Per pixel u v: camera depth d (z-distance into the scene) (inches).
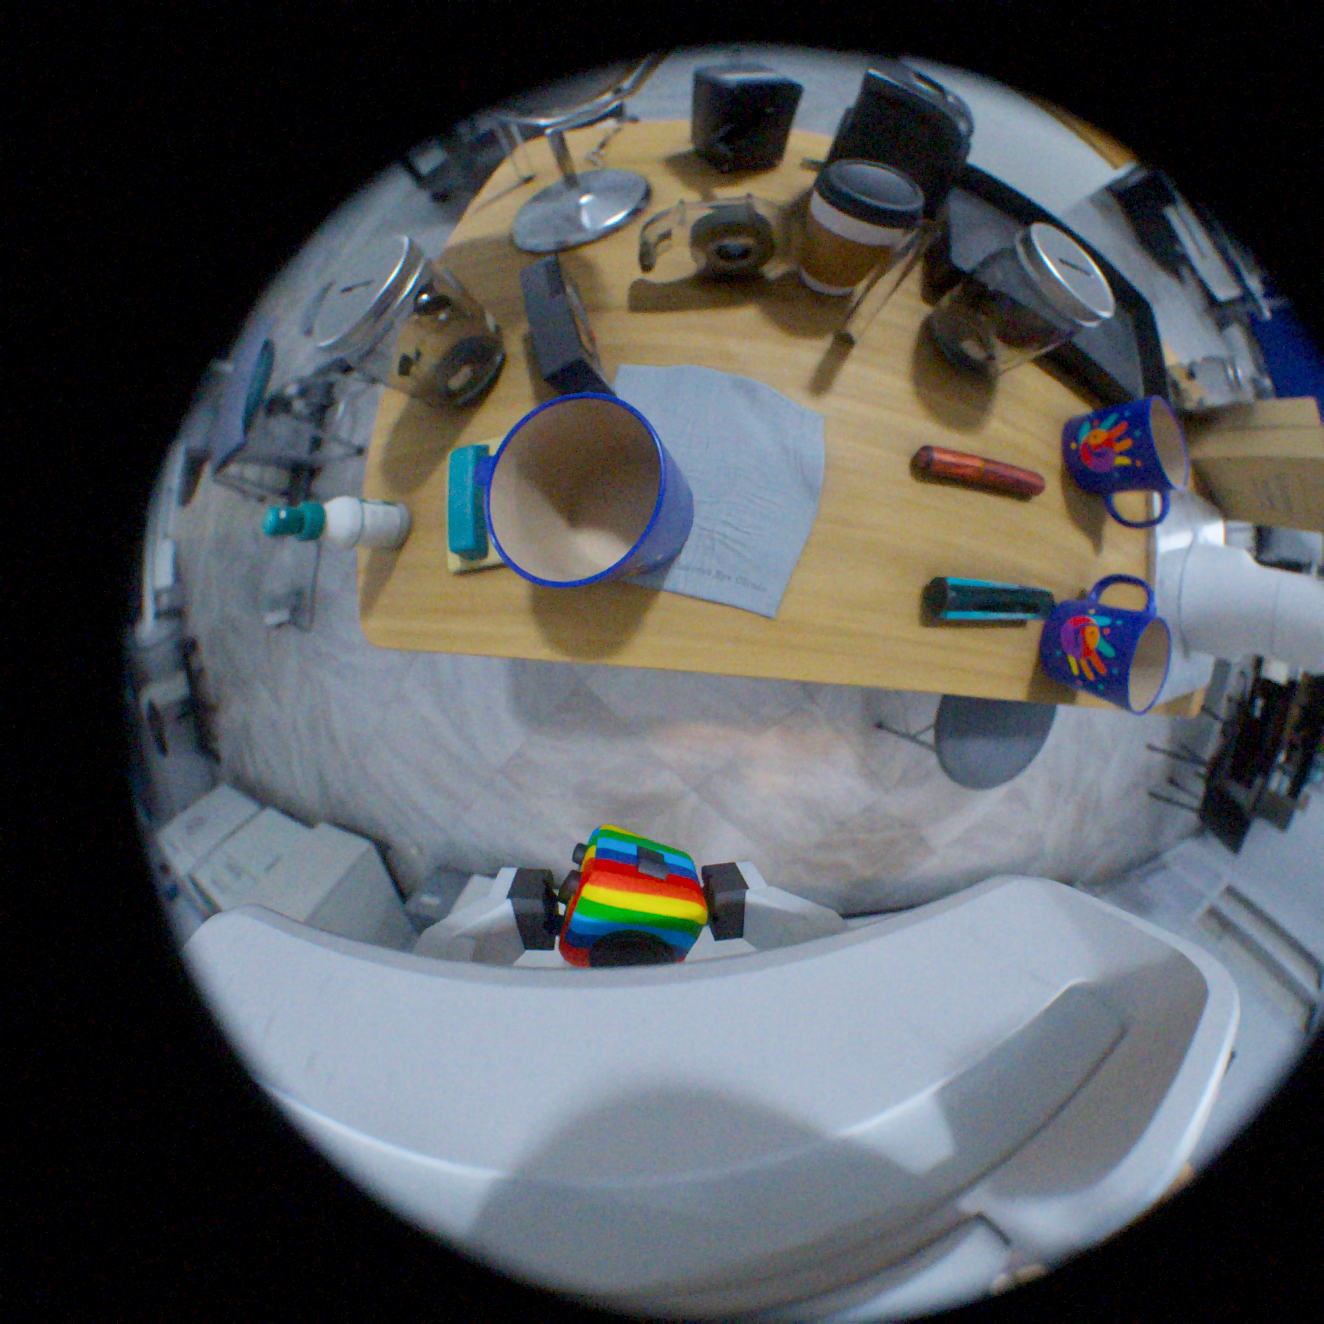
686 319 7.06
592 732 40.17
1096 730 53.61
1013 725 25.88
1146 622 7.52
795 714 43.14
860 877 52.84
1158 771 64.45
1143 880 71.57
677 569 9.15
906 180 2.93
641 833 44.92
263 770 30.24
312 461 19.71
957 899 2.88
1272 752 35.66
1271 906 37.69
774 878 50.23
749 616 9.85
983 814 53.47
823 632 10.27
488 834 41.91
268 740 29.55
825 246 5.04
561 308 4.69
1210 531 11.07
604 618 9.28
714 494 8.75
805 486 8.90
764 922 3.42
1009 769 27.27
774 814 46.79
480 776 39.43
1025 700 12.15
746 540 9.18
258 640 24.98
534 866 44.36
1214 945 39.05
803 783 46.02
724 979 1.97
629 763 41.91
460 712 36.77
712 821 45.79
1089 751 54.78
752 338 7.52
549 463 5.93
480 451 6.50
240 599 21.34
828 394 8.31
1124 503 10.46
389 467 6.56
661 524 5.53
